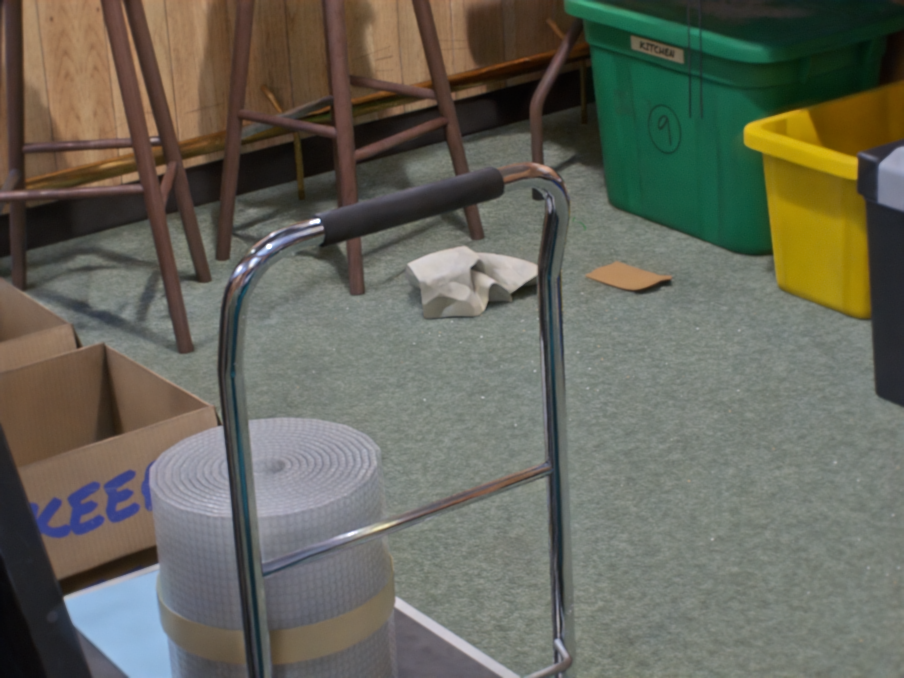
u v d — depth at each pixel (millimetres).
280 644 2479
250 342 4089
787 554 3250
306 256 4481
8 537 2196
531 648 3048
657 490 3459
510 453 3606
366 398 3834
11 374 3252
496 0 5073
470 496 2372
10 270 4499
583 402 3771
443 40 5021
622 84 4494
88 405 3339
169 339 4123
